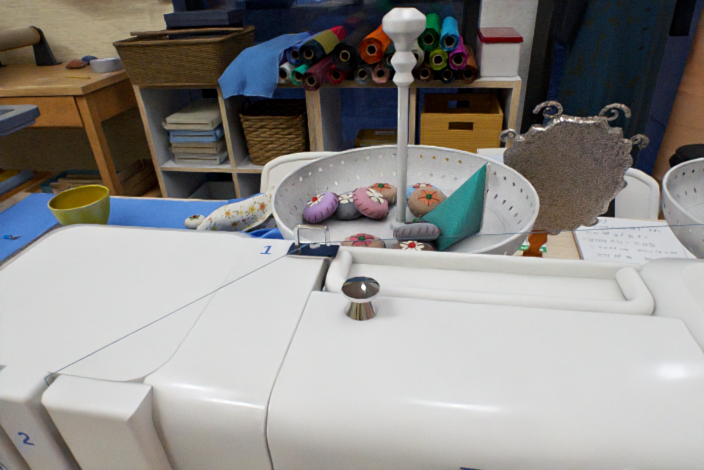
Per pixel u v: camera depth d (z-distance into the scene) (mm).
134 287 174
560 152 503
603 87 1627
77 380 134
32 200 971
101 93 1853
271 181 1046
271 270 180
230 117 1918
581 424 115
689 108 1749
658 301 160
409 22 339
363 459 123
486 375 130
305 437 124
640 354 133
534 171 536
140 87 1878
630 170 896
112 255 195
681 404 117
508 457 114
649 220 786
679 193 459
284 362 138
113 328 154
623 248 696
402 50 359
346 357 138
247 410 127
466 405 121
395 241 426
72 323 157
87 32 2208
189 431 131
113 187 1946
